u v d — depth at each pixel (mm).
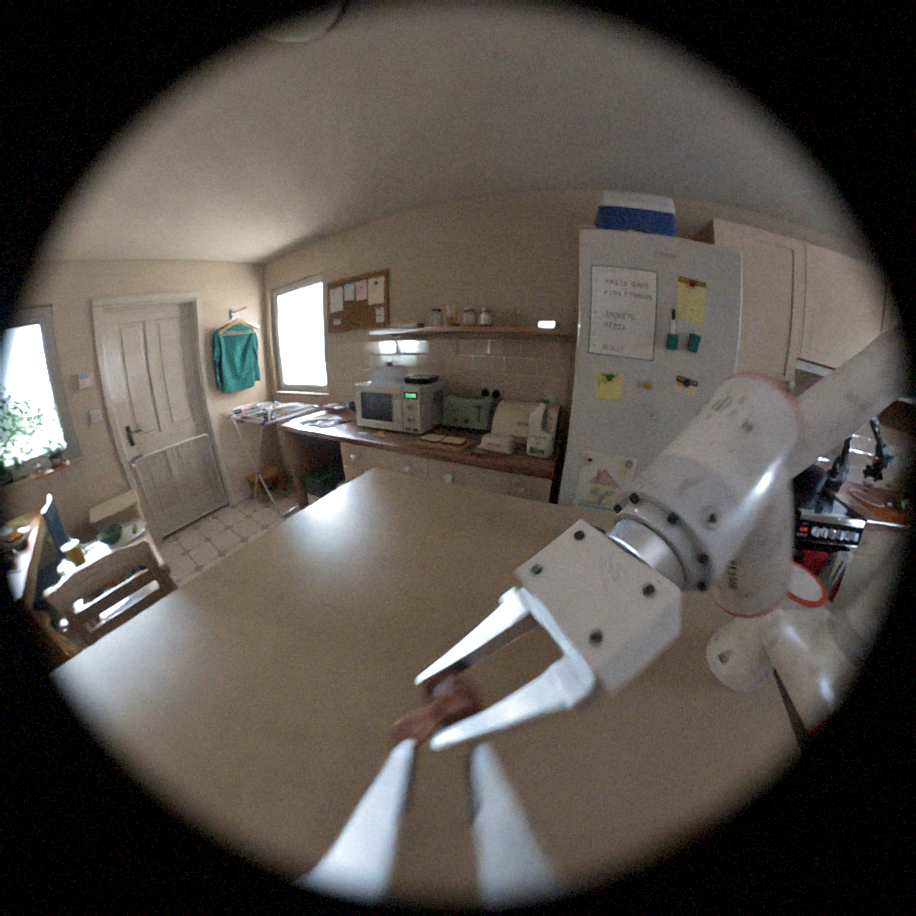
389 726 301
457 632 478
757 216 754
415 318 1820
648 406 872
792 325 706
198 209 932
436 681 134
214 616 427
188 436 1981
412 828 163
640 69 315
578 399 971
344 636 452
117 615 462
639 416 896
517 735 288
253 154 687
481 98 570
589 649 95
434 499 947
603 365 897
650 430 893
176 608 411
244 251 1764
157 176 544
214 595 478
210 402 2077
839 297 526
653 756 213
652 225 868
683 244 635
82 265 773
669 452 143
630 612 98
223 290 1933
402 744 80
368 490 995
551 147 827
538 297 1479
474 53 371
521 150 883
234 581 532
